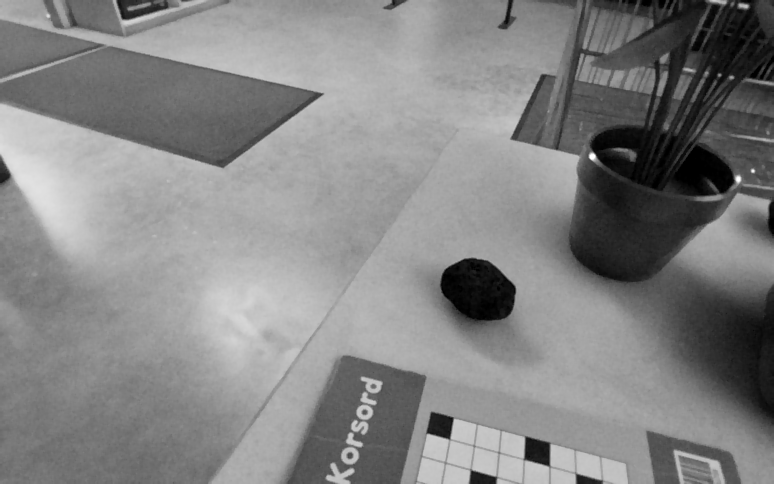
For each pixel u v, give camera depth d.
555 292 0.422
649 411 0.334
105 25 3.086
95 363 1.182
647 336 0.388
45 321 1.274
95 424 1.060
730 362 0.371
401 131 2.245
